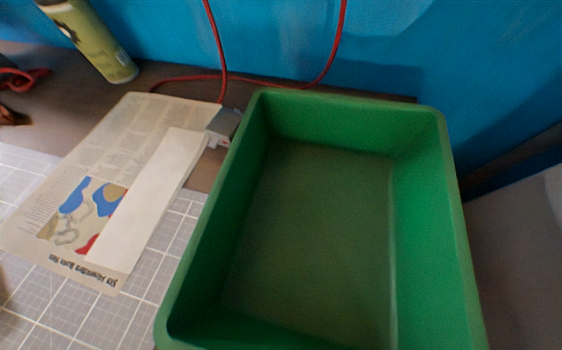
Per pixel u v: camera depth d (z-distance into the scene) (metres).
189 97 0.365
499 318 0.247
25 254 0.242
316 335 0.191
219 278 0.202
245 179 0.228
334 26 0.286
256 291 0.212
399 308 0.193
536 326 0.210
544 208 0.226
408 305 0.181
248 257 0.228
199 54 0.387
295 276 0.217
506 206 0.270
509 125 0.347
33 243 0.248
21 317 0.212
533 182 0.243
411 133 0.235
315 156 0.288
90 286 0.222
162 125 0.330
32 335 0.204
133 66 0.396
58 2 0.280
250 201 0.255
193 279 0.155
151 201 0.267
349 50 0.309
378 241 0.230
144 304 0.212
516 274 0.239
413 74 0.315
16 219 0.264
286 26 0.302
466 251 0.143
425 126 0.217
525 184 0.252
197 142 0.313
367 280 0.212
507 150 0.393
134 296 0.216
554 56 0.251
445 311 0.142
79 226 0.255
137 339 0.198
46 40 0.465
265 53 0.349
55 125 0.347
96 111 0.359
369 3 0.253
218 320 0.174
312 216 0.247
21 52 0.463
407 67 0.308
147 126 0.332
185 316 0.151
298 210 0.252
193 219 0.254
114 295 0.217
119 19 0.367
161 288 0.219
